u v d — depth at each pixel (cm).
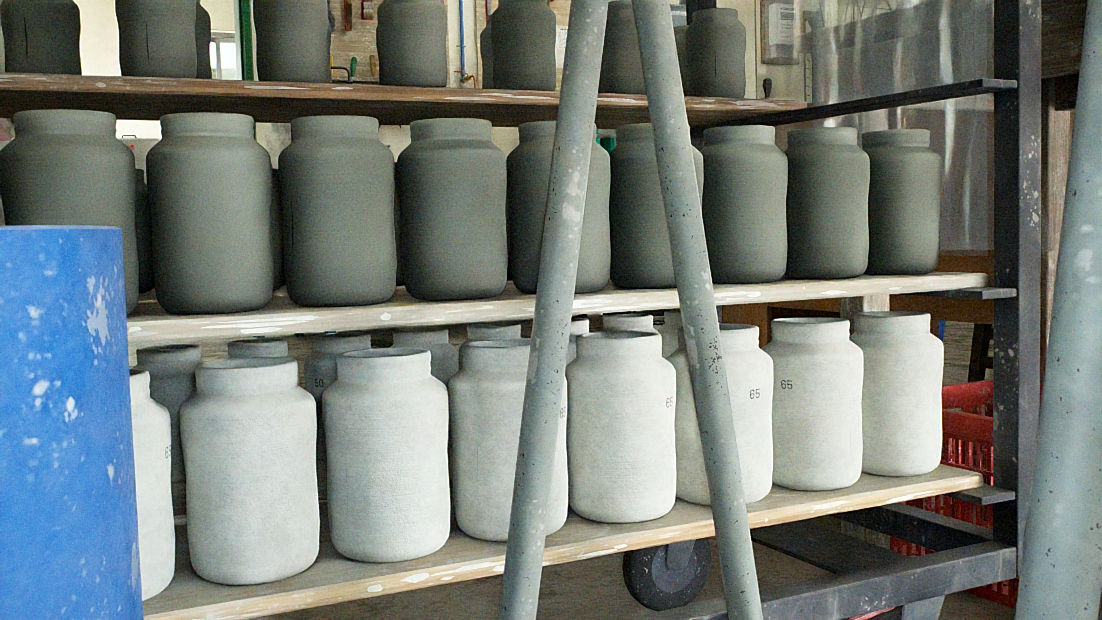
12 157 68.3
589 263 85.3
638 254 89.1
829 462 96.8
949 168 207.0
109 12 854.5
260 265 74.9
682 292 76.4
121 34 96.3
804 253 97.7
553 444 71.7
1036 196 100.5
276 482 75.1
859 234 97.5
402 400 78.5
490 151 81.6
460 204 80.6
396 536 79.1
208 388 75.2
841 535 116.0
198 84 94.0
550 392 71.2
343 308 76.5
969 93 101.6
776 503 94.3
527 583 71.2
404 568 78.7
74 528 39.6
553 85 113.8
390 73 107.0
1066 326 35.2
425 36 106.5
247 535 74.4
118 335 44.3
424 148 80.7
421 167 80.5
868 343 102.4
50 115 68.8
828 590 91.8
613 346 88.1
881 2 704.0
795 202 98.0
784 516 92.8
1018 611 35.9
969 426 141.7
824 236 96.8
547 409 71.2
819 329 97.0
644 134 89.2
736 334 92.8
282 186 78.1
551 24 112.7
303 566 77.2
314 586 75.2
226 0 893.7
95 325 41.5
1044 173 165.7
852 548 111.3
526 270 85.8
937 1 129.9
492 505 83.5
